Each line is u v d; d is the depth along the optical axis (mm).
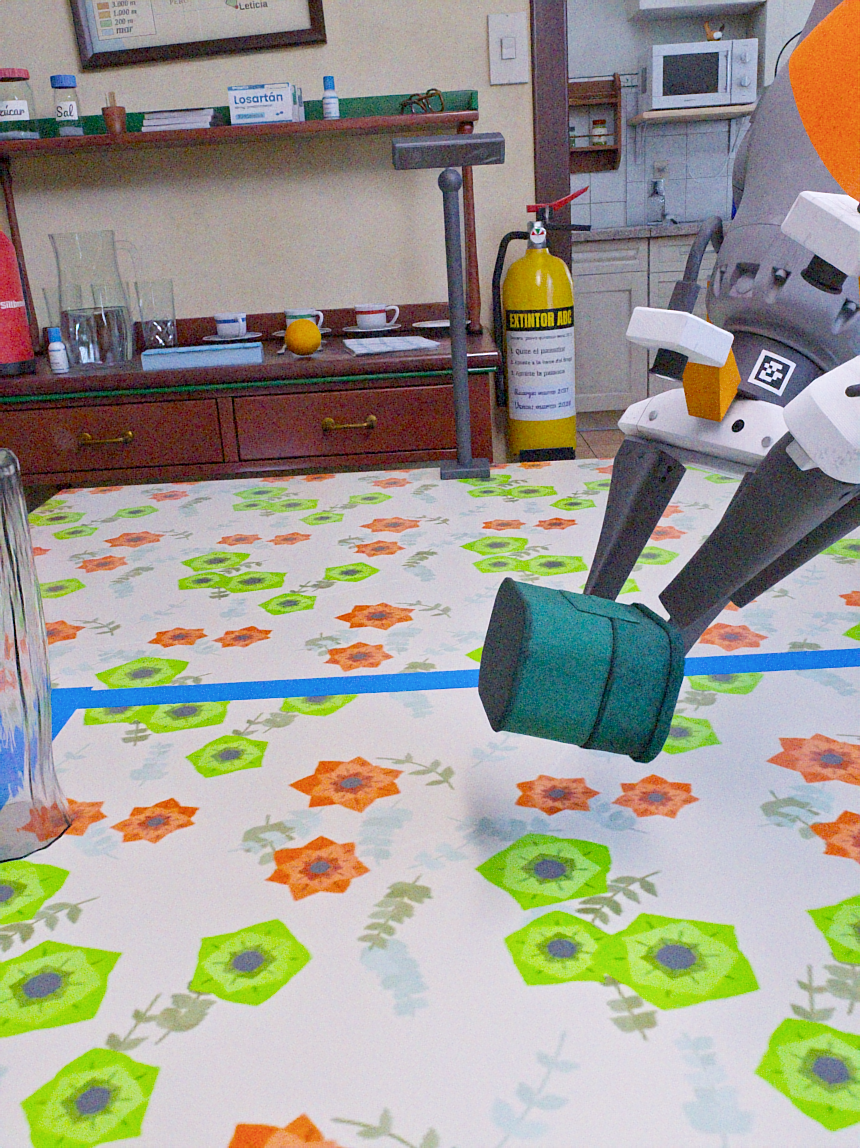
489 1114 381
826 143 508
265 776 625
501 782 602
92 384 1718
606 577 574
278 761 642
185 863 544
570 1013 426
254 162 1998
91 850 561
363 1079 400
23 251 2048
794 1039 406
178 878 532
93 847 564
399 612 872
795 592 859
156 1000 448
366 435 1763
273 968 463
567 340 1970
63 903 518
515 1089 391
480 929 480
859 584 868
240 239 2042
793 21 4729
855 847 522
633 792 583
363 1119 382
